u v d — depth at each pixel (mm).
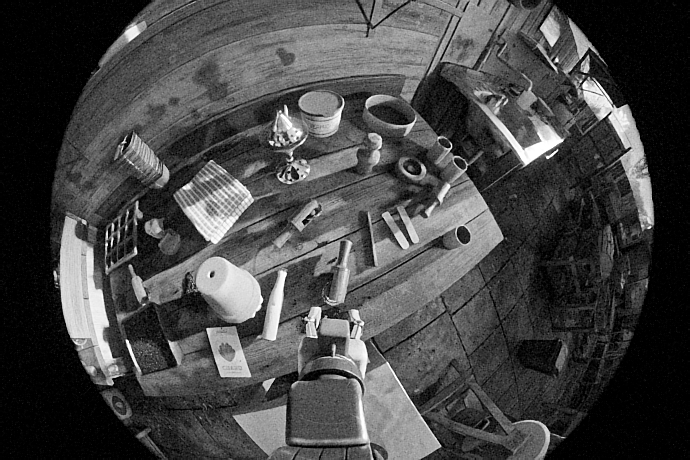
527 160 528
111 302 271
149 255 321
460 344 1086
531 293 1288
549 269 1263
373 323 363
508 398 899
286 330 336
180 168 413
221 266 244
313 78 452
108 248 249
